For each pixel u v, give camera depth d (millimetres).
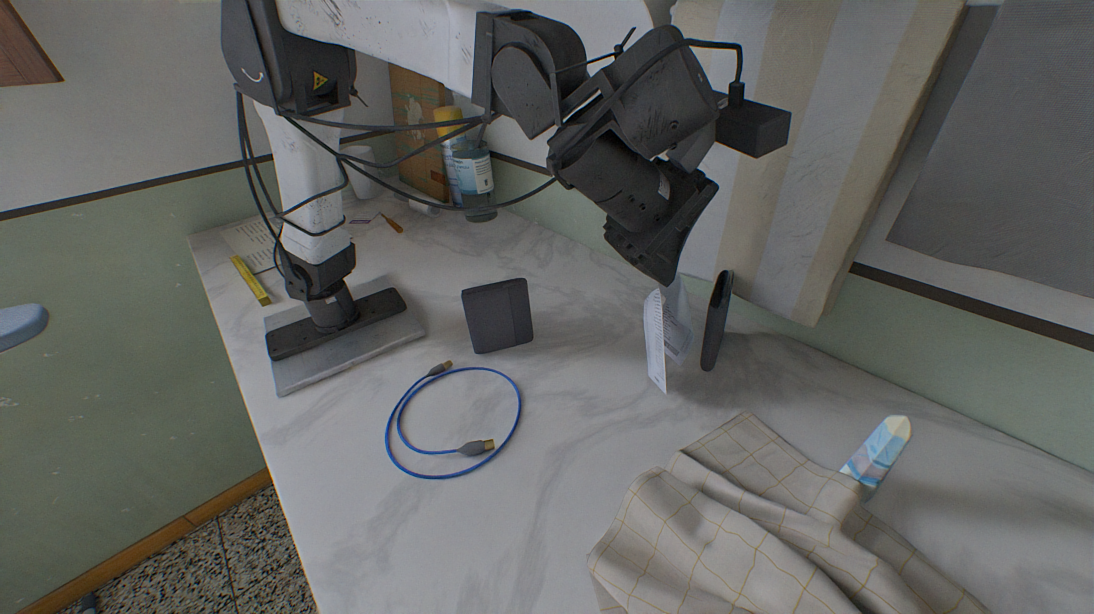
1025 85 287
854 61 344
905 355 474
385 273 771
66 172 802
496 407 497
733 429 450
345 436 474
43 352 886
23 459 938
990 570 333
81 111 783
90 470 1034
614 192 319
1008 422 429
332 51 378
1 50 587
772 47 386
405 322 626
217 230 978
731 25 403
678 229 359
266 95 357
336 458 451
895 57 325
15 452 923
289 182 447
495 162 933
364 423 488
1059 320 367
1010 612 310
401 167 1153
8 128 735
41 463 962
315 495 417
